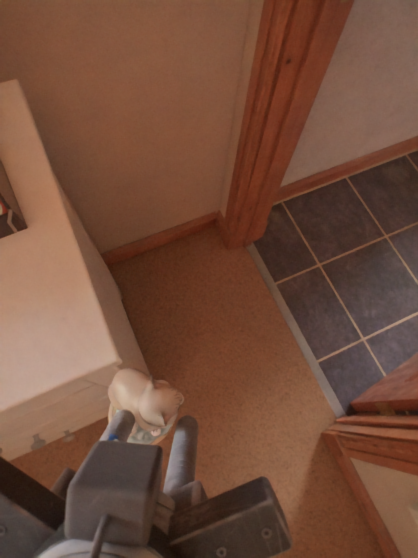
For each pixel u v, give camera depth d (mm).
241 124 985
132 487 135
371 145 1550
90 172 972
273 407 1308
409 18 967
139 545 134
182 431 249
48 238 462
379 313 1452
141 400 258
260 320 1419
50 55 660
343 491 1224
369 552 1166
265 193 1157
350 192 1648
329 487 1226
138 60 742
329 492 1221
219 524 145
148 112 874
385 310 1457
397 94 1277
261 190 1145
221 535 145
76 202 1058
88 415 921
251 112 871
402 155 1730
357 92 1165
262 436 1273
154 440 340
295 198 1624
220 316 1418
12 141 512
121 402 291
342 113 1236
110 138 896
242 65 859
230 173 1206
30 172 495
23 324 422
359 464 1121
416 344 1414
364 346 1402
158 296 1436
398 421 920
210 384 1327
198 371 1341
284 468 1241
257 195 1171
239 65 864
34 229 465
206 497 183
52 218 472
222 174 1256
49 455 1223
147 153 1001
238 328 1404
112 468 145
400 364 1384
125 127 885
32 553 147
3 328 420
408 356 1396
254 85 802
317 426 1292
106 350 416
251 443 1264
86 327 424
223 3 711
